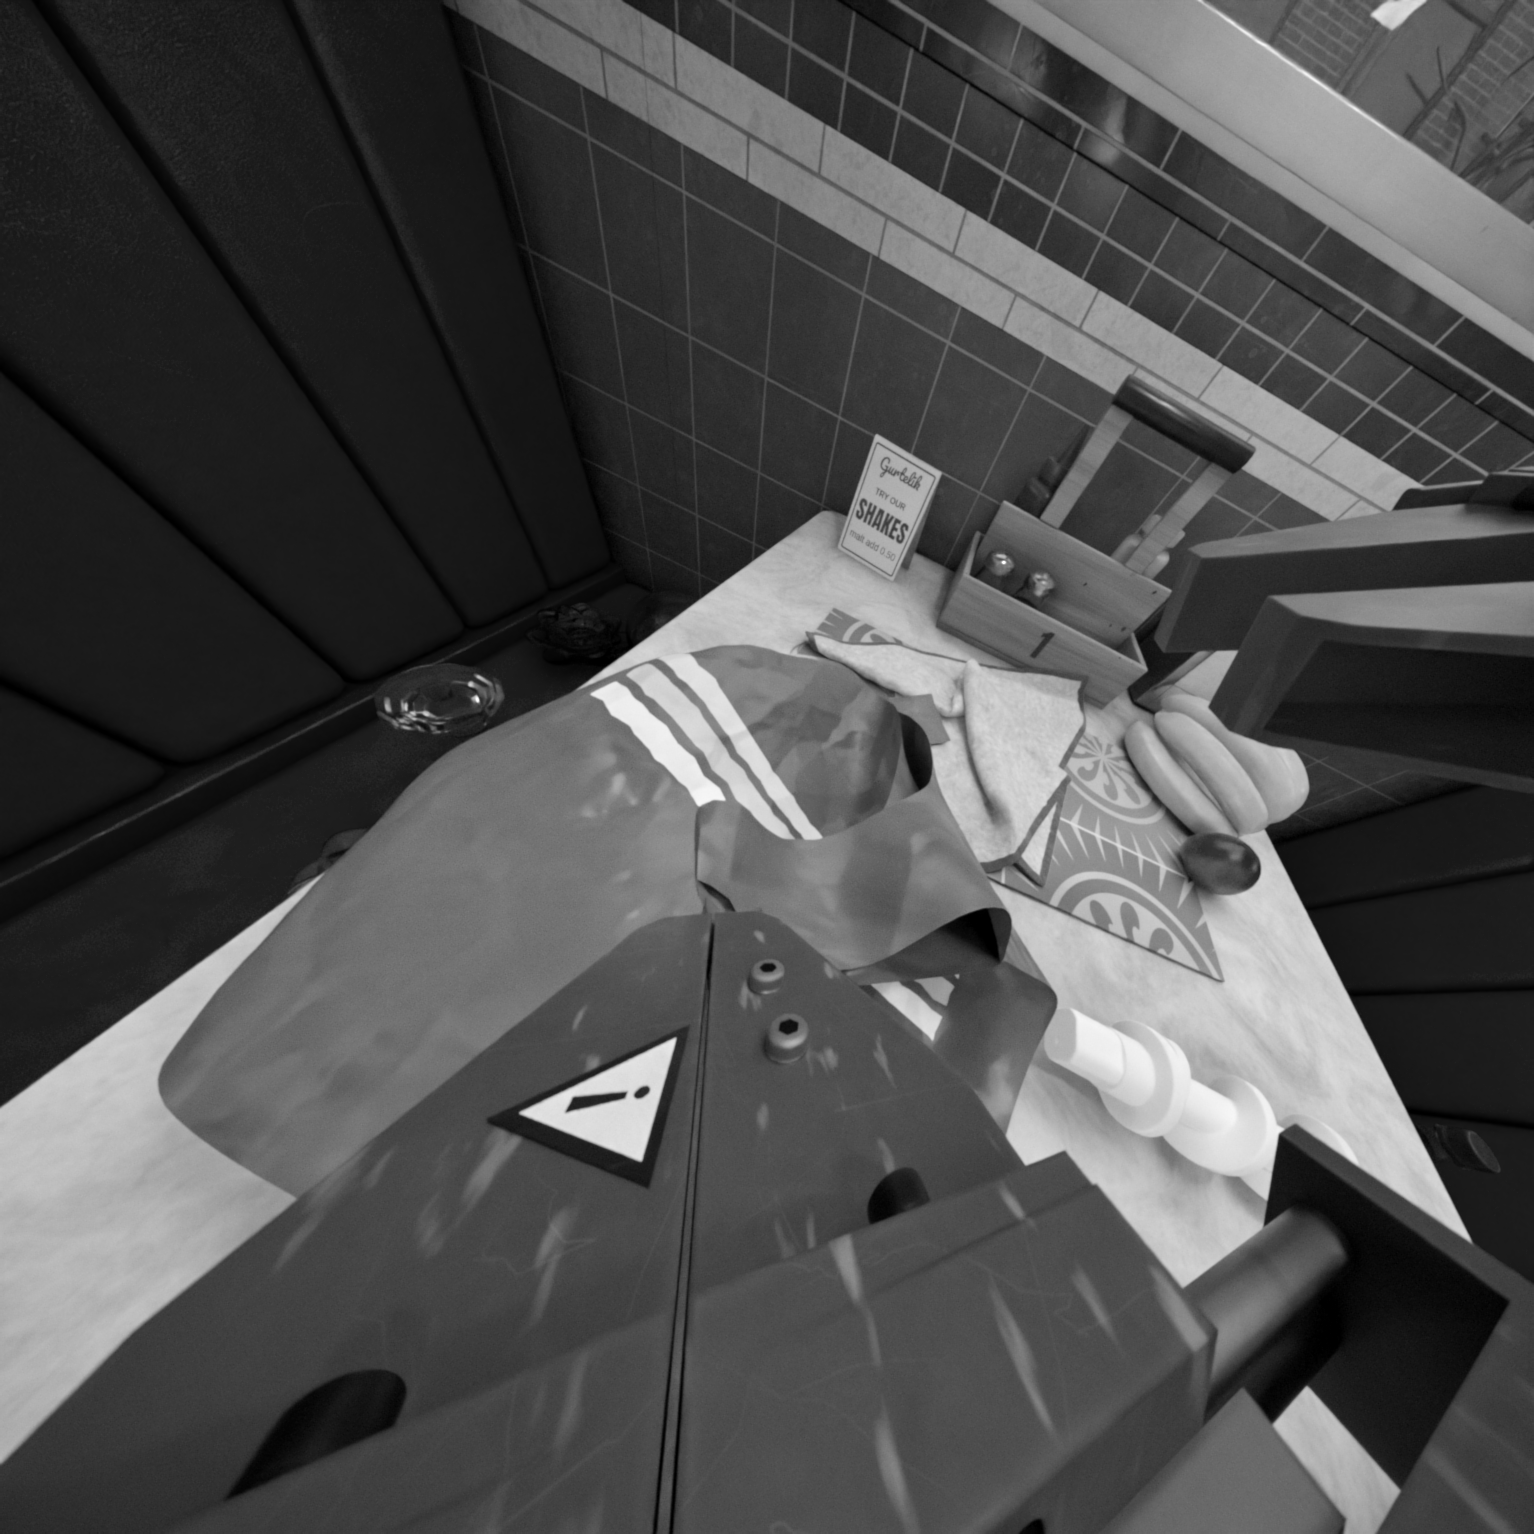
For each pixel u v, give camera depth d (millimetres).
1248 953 323
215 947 324
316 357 348
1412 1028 536
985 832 295
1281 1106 250
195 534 330
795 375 480
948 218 365
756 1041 53
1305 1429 165
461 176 389
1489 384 349
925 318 415
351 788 418
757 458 558
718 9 322
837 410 493
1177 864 355
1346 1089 276
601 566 719
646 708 187
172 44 254
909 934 122
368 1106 114
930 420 475
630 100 367
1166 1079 187
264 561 362
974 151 337
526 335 485
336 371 361
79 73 236
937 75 317
